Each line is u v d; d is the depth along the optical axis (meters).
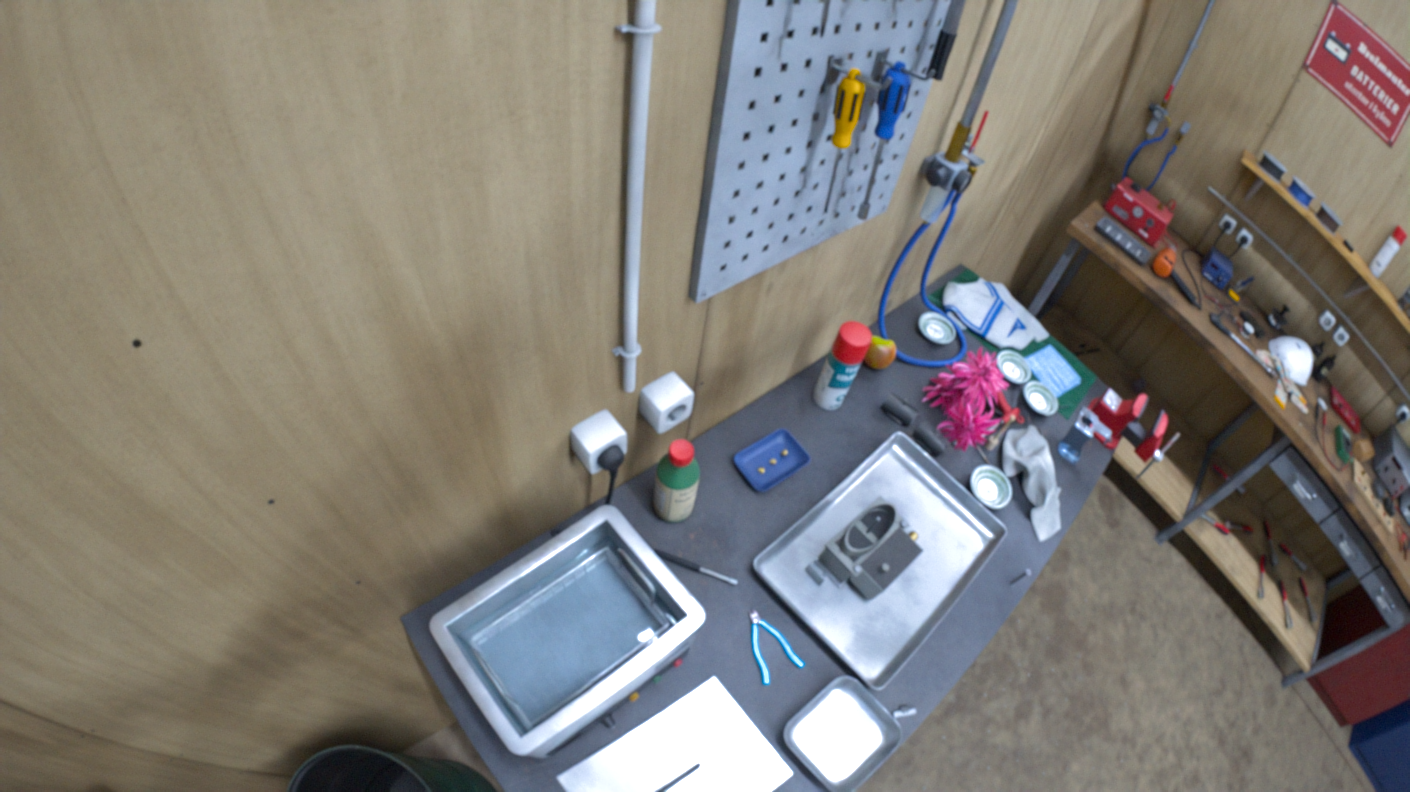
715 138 0.578
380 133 0.354
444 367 0.553
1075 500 1.086
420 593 0.808
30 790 0.297
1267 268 1.686
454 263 0.480
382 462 0.574
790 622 0.888
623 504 0.994
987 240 1.622
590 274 0.611
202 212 0.288
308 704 0.790
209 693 0.571
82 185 0.206
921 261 1.315
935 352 1.316
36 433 0.244
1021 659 1.688
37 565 0.276
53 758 0.341
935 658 0.860
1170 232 1.981
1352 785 1.036
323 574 0.614
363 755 0.958
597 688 0.619
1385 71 0.878
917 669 0.846
